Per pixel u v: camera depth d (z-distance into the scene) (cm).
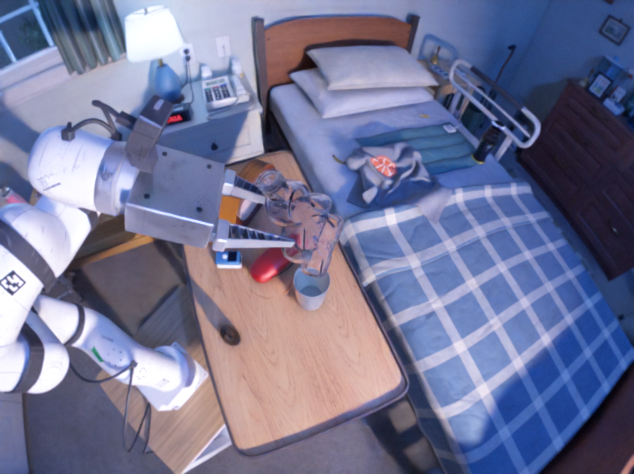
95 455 87.9
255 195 34.0
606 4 114.3
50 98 99.0
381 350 58.0
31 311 25.8
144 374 41.9
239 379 53.0
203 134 118.3
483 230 96.3
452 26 157.3
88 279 134.8
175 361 56.9
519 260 91.1
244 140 131.9
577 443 57.5
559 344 74.0
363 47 125.9
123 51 98.6
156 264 144.0
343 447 103.6
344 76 113.5
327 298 63.9
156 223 24.8
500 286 85.2
